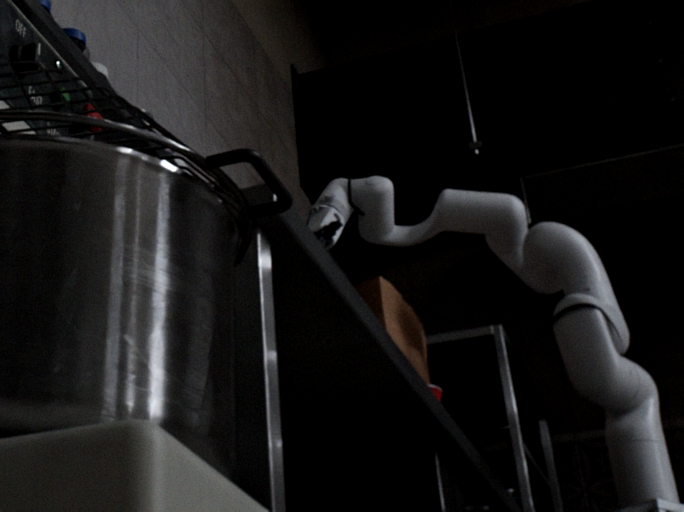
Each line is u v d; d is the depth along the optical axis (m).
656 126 3.854
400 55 4.457
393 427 2.004
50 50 1.423
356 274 4.591
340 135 4.387
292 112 4.471
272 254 1.529
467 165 4.237
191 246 1.070
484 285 4.351
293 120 4.455
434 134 4.222
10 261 0.989
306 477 2.115
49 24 2.054
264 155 4.013
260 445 1.315
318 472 2.111
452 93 4.278
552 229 2.404
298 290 1.609
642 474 2.115
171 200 1.075
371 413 1.956
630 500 2.108
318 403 1.926
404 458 2.060
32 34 1.390
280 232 1.484
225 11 4.019
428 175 4.294
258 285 1.419
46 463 0.827
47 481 0.819
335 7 5.095
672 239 3.990
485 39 4.336
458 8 5.027
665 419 3.861
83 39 2.307
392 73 4.431
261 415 1.333
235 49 4.015
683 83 3.926
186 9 3.657
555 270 2.399
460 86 4.279
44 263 0.990
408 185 4.351
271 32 4.483
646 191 3.472
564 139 4.094
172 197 1.078
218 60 3.818
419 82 4.360
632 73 4.022
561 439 3.964
